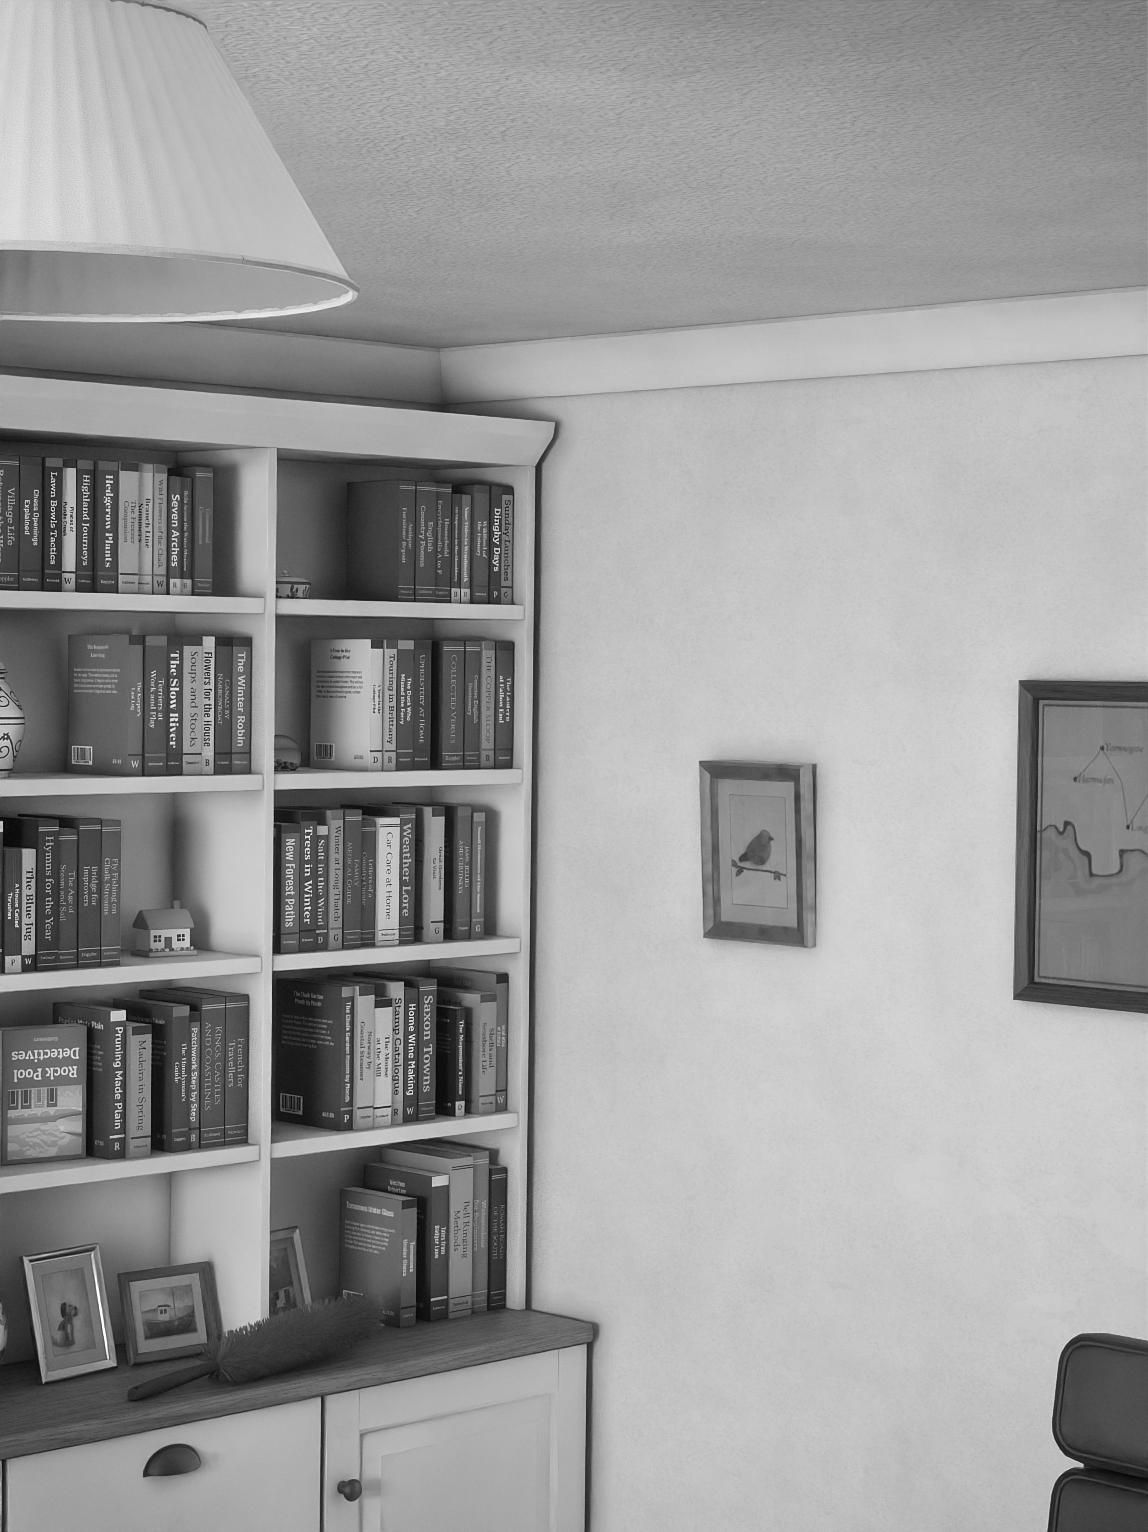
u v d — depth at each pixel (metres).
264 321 4.971
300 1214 5.278
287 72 2.849
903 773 4.773
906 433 4.758
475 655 5.246
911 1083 4.772
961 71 2.804
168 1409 4.610
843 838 4.858
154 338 4.985
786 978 4.944
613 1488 5.229
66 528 4.664
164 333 4.980
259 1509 4.755
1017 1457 4.643
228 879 4.969
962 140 3.173
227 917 4.972
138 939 4.915
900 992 4.784
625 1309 5.203
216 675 4.866
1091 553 4.524
